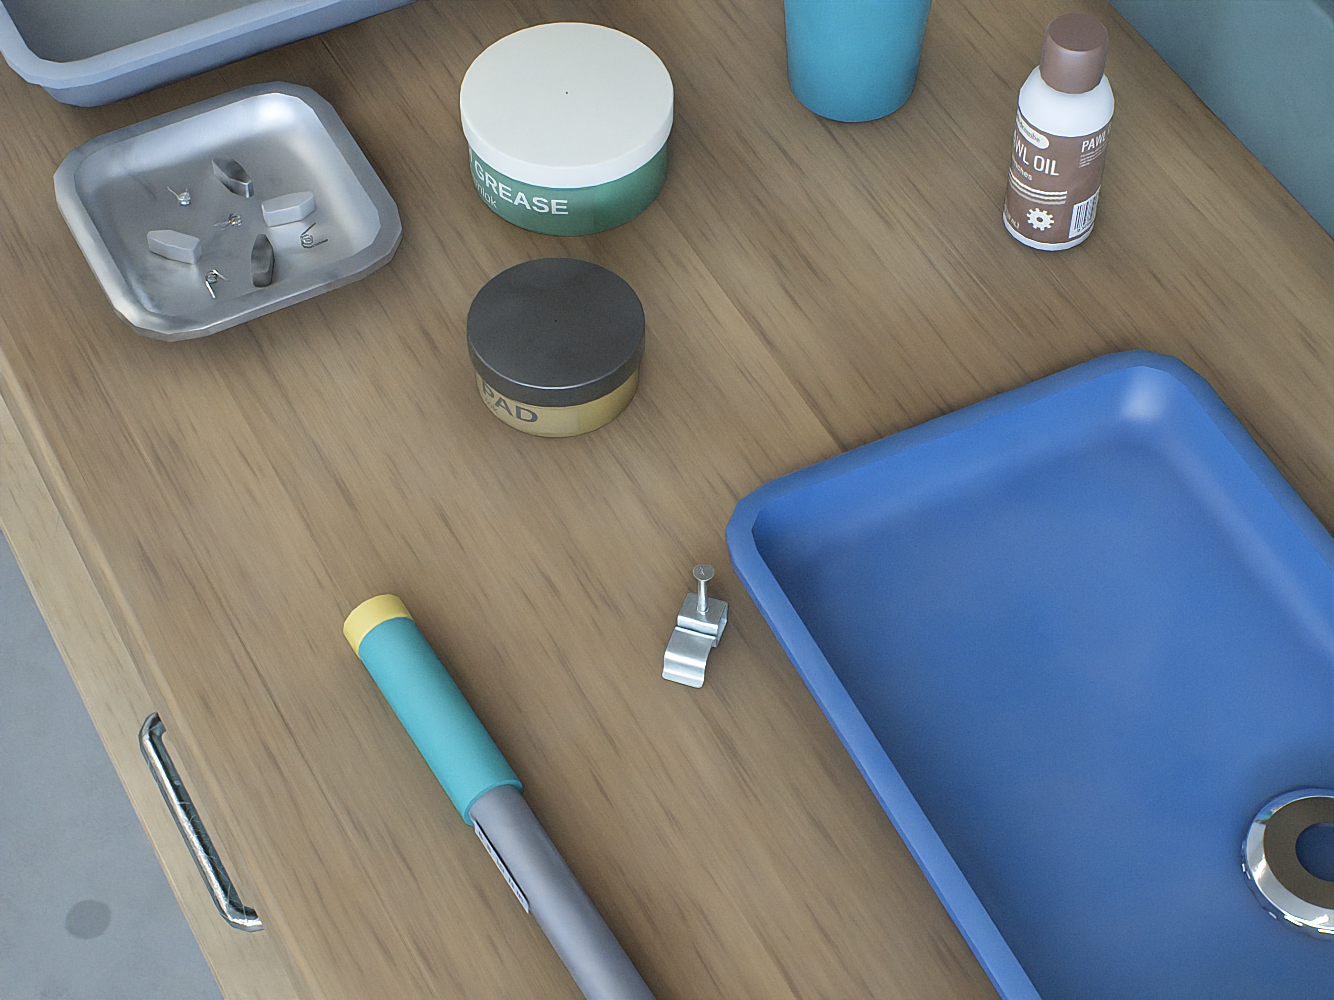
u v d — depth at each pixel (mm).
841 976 969
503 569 1082
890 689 1042
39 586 1952
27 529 1984
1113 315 1169
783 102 1252
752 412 1134
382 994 964
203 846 1125
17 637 2170
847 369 1149
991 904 982
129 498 1104
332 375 1146
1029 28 1284
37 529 1984
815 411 1135
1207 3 1217
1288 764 1021
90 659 1912
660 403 1137
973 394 1141
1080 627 1060
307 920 982
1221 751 1024
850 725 1000
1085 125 1131
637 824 1008
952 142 1236
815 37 1205
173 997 1969
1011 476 1107
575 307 1124
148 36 1273
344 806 1013
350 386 1142
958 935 979
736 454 1120
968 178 1221
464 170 1223
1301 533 1058
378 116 1245
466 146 1233
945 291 1178
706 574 1035
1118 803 1010
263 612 1069
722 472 1114
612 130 1175
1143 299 1175
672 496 1106
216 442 1123
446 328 1163
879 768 988
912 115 1247
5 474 2016
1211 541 1087
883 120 1245
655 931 980
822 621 1062
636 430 1128
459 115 1246
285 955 995
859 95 1226
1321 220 1198
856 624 1061
